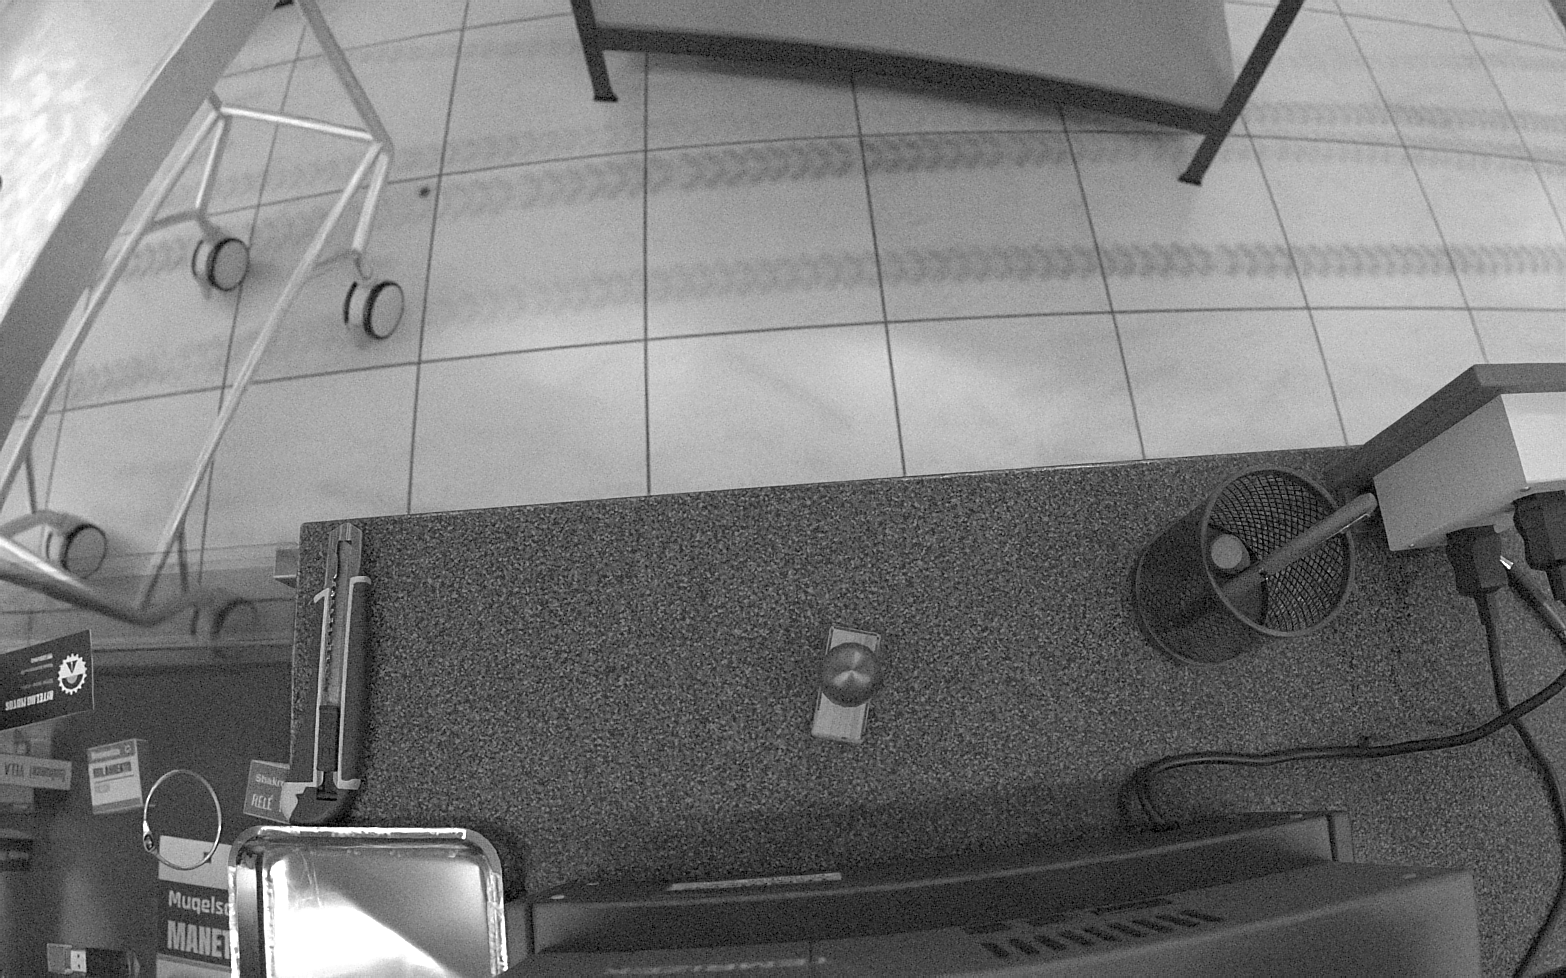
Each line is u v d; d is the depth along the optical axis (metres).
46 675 0.466
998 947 0.281
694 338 1.557
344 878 0.437
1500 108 1.782
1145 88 1.479
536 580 0.489
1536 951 0.415
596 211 1.637
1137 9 1.542
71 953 0.411
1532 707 0.383
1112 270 1.606
